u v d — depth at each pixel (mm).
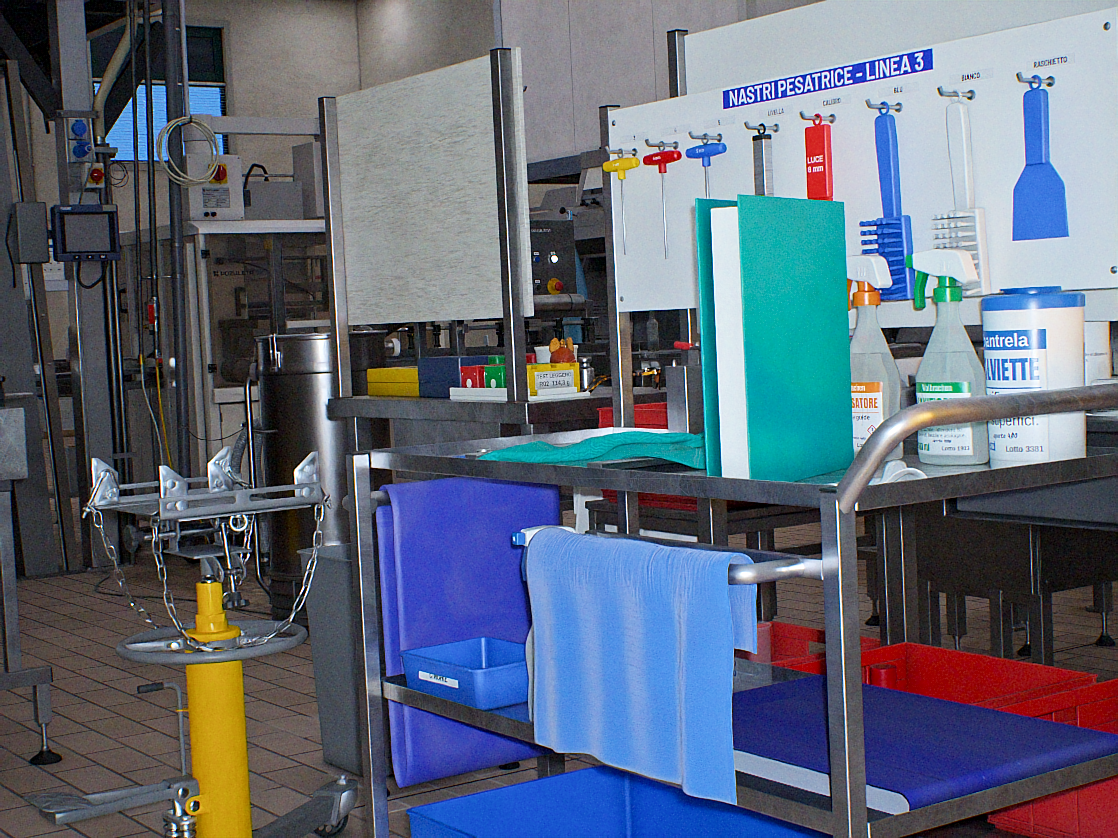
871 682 2906
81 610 6925
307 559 4264
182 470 8079
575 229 10386
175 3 8136
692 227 2591
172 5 7997
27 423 7902
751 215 1906
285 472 6047
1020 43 2072
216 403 8155
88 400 8064
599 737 1895
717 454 1948
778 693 2296
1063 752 1943
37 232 7819
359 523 2509
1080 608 5914
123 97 8205
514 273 3317
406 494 2646
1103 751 1973
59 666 5762
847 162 2319
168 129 8017
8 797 4137
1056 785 1890
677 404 2567
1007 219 2107
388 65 20628
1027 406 1728
